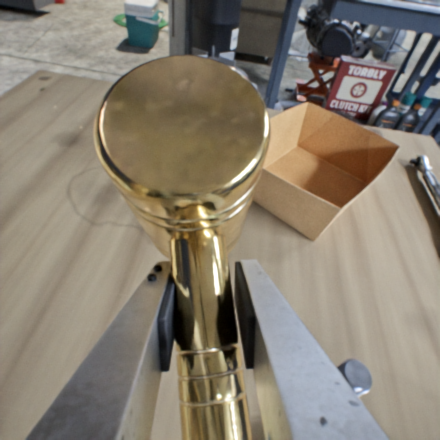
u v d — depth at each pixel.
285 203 0.327
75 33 2.919
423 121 1.995
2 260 0.279
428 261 0.335
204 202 0.062
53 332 0.240
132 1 2.659
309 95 2.387
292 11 1.252
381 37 3.244
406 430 0.220
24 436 0.194
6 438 0.192
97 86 0.531
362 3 1.200
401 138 0.521
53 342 0.235
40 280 0.269
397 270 0.321
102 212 0.332
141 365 0.050
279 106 1.856
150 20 2.682
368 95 1.767
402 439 0.216
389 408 0.229
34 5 2.935
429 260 0.336
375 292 0.299
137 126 0.065
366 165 0.411
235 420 0.069
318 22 2.061
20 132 0.415
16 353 0.227
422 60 1.678
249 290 0.076
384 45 3.256
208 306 0.077
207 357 0.073
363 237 0.349
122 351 0.053
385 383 0.241
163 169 0.062
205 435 0.067
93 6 3.590
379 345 0.262
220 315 0.077
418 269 0.325
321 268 0.312
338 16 1.242
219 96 0.068
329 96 1.804
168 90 0.069
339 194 0.397
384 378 0.244
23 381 0.215
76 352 0.232
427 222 0.379
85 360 0.051
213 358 0.073
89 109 0.476
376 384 0.240
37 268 0.277
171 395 0.219
